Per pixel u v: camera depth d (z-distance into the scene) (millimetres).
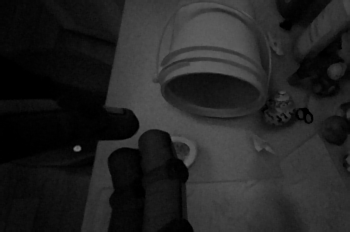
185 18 260
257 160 414
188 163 296
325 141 529
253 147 416
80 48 985
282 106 409
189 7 266
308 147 487
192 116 365
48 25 940
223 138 387
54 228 819
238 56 251
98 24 915
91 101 69
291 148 466
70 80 761
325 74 534
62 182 858
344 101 601
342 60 644
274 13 529
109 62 1035
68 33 972
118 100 312
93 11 837
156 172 75
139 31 348
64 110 58
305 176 465
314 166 485
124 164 81
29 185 808
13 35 873
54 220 823
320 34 432
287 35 537
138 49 341
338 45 556
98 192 278
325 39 432
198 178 349
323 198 479
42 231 801
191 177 343
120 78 319
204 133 370
